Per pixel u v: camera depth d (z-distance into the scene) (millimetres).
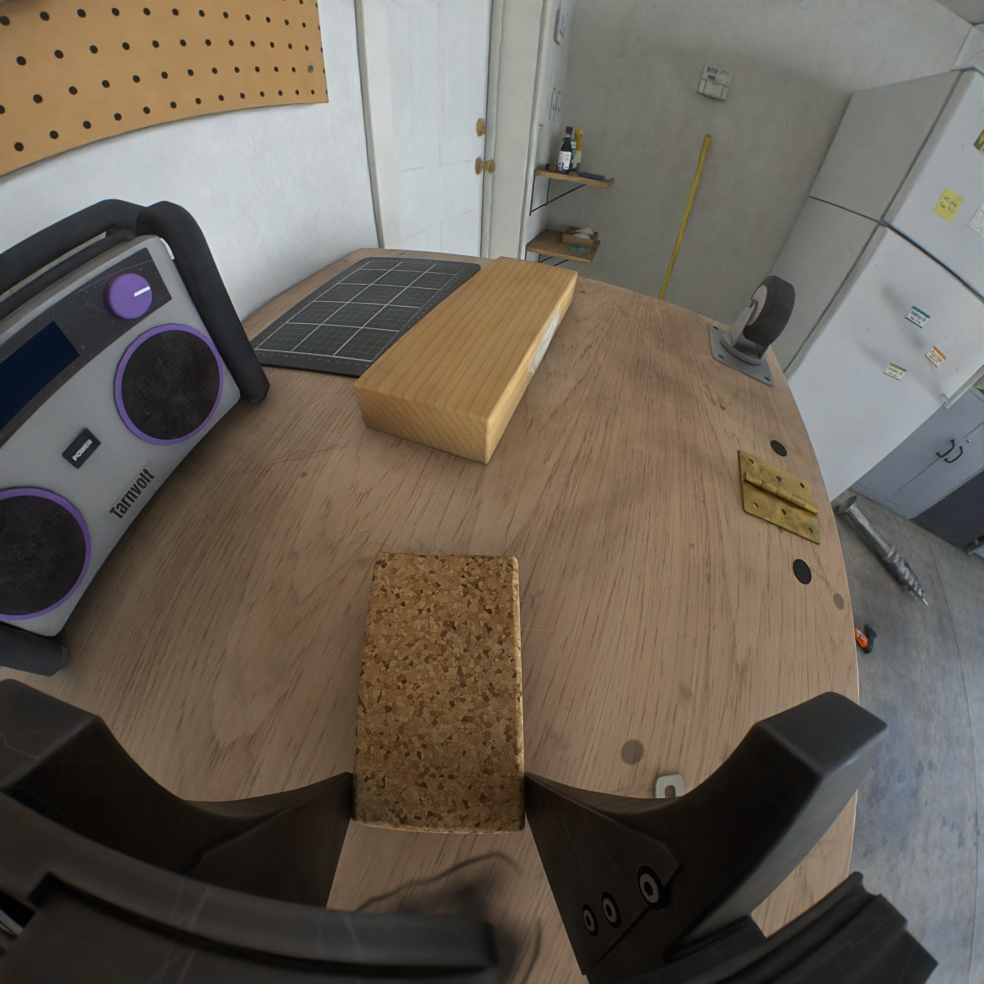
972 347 504
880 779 646
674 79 707
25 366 68
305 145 258
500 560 142
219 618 142
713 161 922
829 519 202
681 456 222
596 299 353
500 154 877
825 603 164
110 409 118
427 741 102
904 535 1304
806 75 479
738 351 304
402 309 306
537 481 202
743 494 206
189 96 114
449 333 220
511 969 67
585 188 1234
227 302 159
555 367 266
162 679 119
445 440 199
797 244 934
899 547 1253
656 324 334
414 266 377
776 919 68
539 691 139
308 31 147
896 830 515
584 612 160
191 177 172
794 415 271
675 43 587
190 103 119
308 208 318
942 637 941
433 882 90
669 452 223
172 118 116
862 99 403
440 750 100
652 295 1566
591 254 1255
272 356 260
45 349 75
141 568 149
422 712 107
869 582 1129
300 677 133
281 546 168
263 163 228
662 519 193
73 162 82
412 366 197
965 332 494
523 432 223
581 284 377
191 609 142
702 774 116
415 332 219
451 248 990
